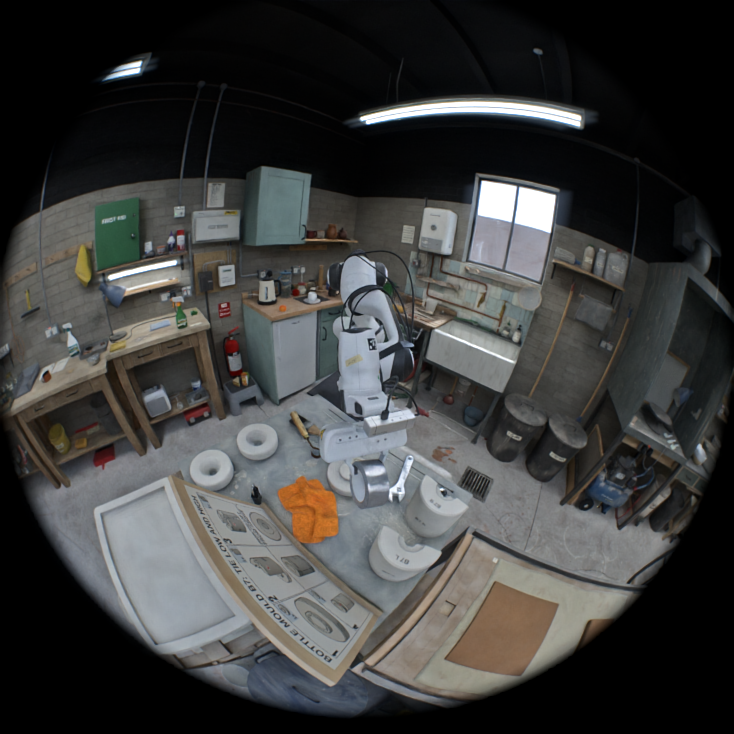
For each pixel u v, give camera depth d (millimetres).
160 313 1496
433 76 1032
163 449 1389
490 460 1772
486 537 501
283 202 1704
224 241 1721
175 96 696
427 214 1945
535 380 1904
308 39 639
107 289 938
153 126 742
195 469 570
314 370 2426
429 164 1946
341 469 693
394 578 390
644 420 879
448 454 1839
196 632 153
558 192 1344
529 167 1359
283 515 557
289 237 1894
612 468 1077
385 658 201
